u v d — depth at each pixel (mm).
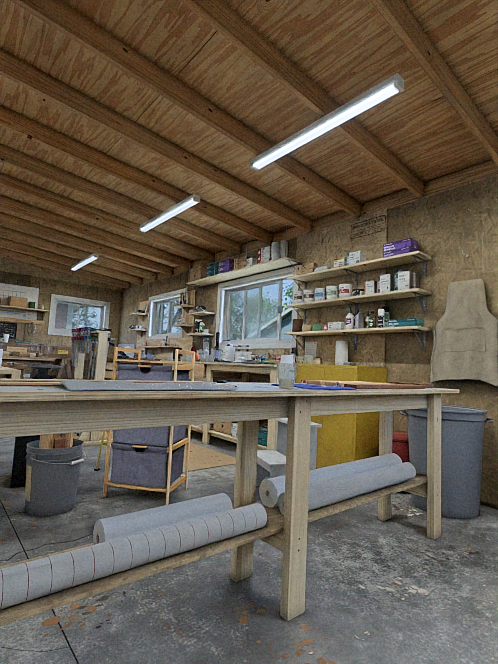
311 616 1354
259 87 2394
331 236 3879
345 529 2111
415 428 2530
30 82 2414
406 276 3035
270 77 2307
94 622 1269
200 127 2833
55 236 5300
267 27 1991
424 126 2567
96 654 1133
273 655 1162
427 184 3172
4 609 863
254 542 1902
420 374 3048
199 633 1242
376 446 3124
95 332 3991
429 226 3105
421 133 2636
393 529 2142
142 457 2415
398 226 3317
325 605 1421
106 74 2428
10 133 3177
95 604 1363
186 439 2641
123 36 2140
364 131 2642
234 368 3915
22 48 2300
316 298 3734
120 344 7867
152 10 1969
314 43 2051
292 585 1342
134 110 2731
